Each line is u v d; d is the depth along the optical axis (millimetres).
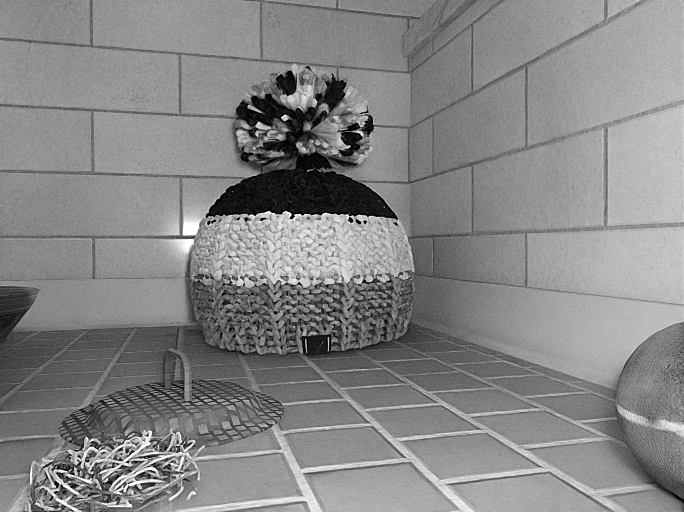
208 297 493
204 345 528
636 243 385
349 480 220
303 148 510
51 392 357
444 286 641
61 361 455
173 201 694
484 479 221
